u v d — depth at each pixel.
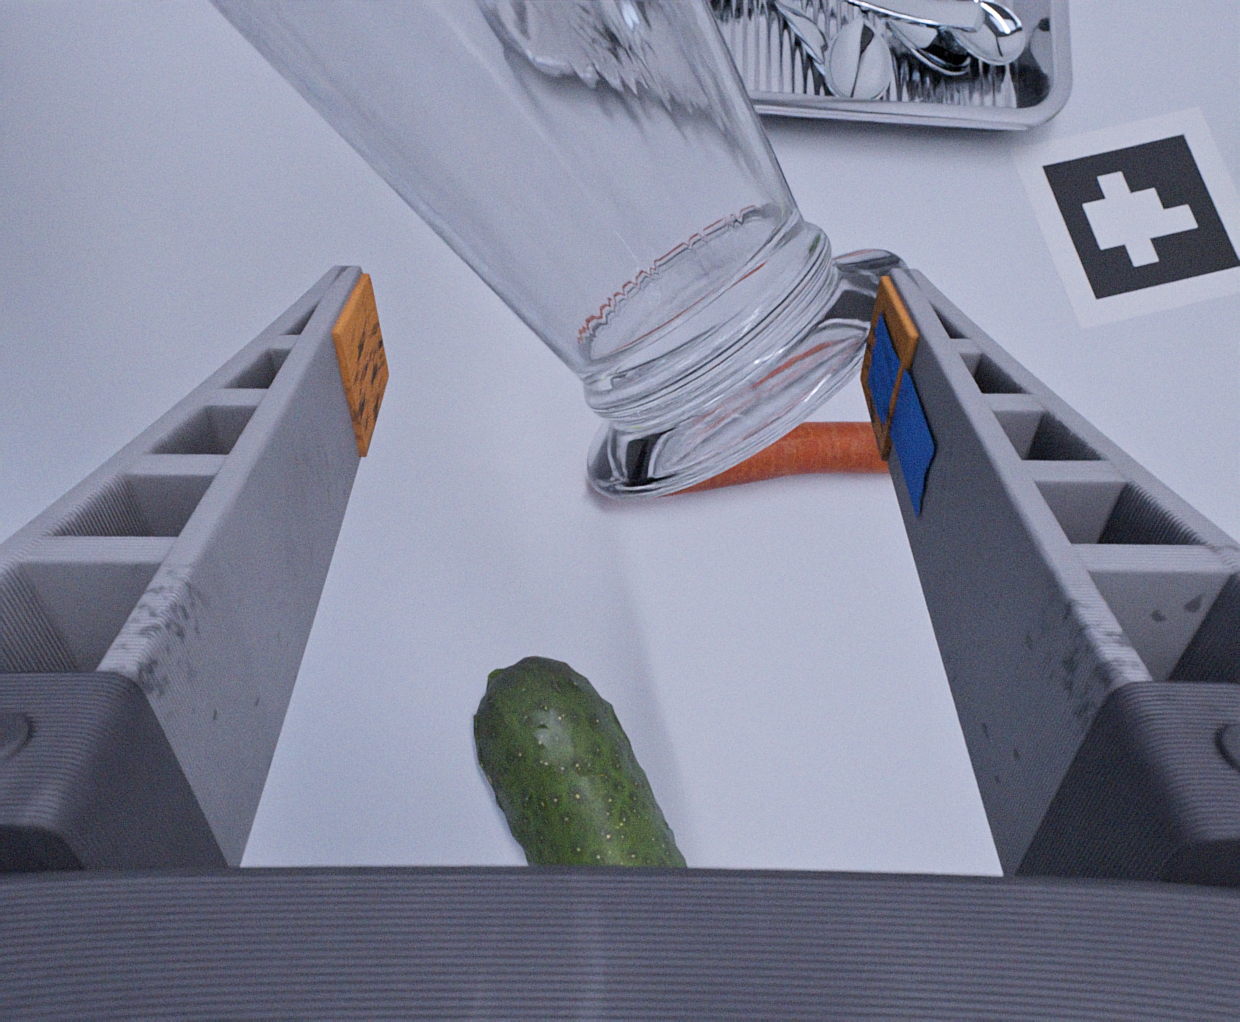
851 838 0.368
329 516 0.119
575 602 0.381
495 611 0.377
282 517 0.103
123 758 0.072
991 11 0.461
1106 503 0.095
